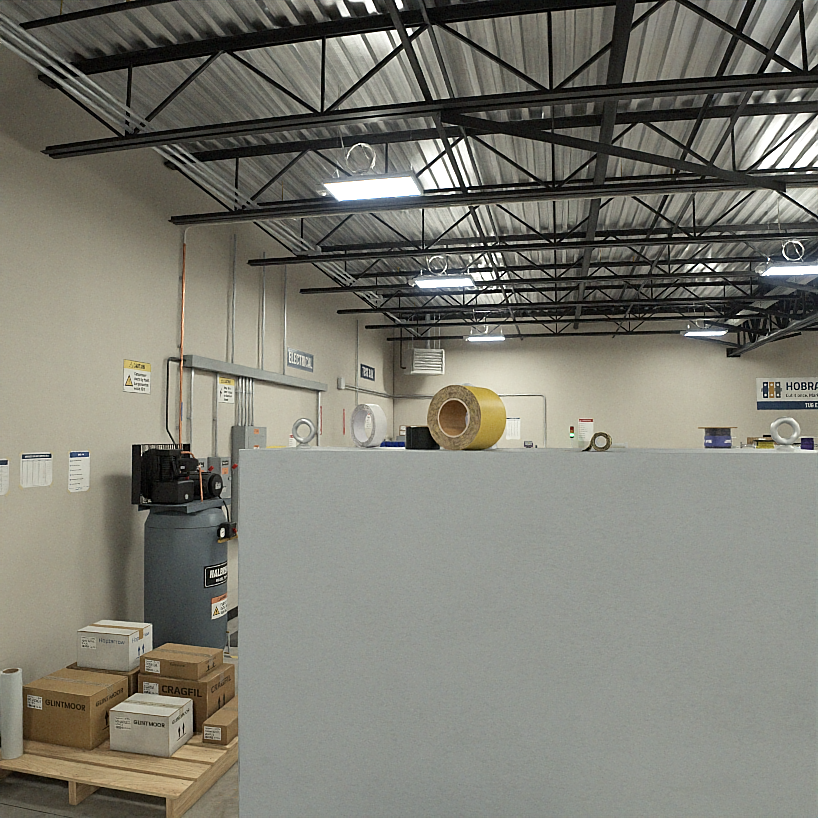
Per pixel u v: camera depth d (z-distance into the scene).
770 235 5.922
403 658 1.351
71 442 4.485
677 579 1.248
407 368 12.545
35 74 4.118
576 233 7.724
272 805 1.396
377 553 1.371
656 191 4.811
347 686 1.373
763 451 1.324
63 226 4.404
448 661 1.331
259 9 3.592
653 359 12.421
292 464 1.418
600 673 1.269
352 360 10.786
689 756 1.228
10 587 3.934
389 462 1.374
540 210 7.071
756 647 1.212
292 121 3.752
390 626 1.359
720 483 1.239
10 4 3.521
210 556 4.884
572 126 4.924
